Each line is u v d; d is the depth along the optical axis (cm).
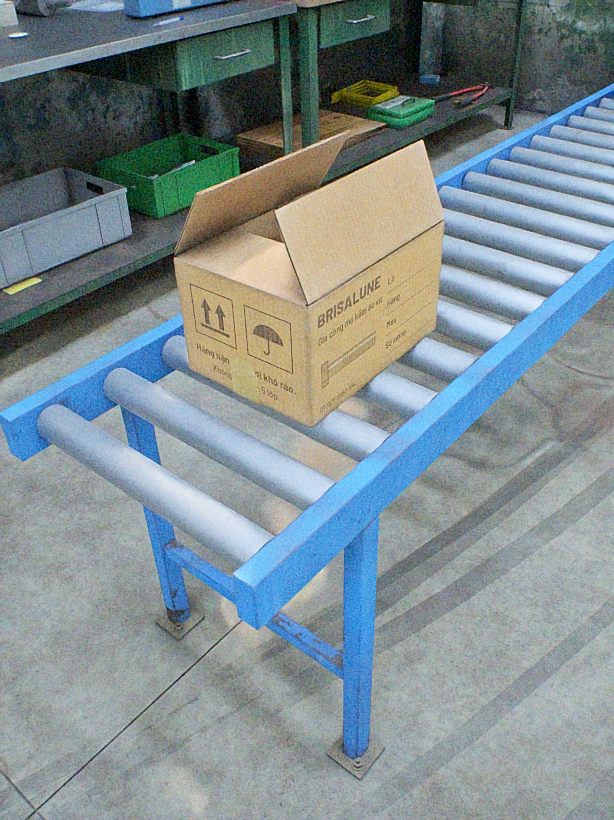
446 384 206.9
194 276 93.1
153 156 276.5
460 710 128.8
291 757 122.8
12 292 214.1
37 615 147.1
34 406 97.6
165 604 141.8
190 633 143.0
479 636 140.9
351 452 93.3
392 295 97.2
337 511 81.0
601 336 225.0
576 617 143.7
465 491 172.6
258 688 133.2
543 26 390.4
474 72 427.5
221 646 140.5
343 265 86.6
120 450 90.8
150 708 130.5
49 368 218.2
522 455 182.2
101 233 232.1
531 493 171.5
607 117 201.1
